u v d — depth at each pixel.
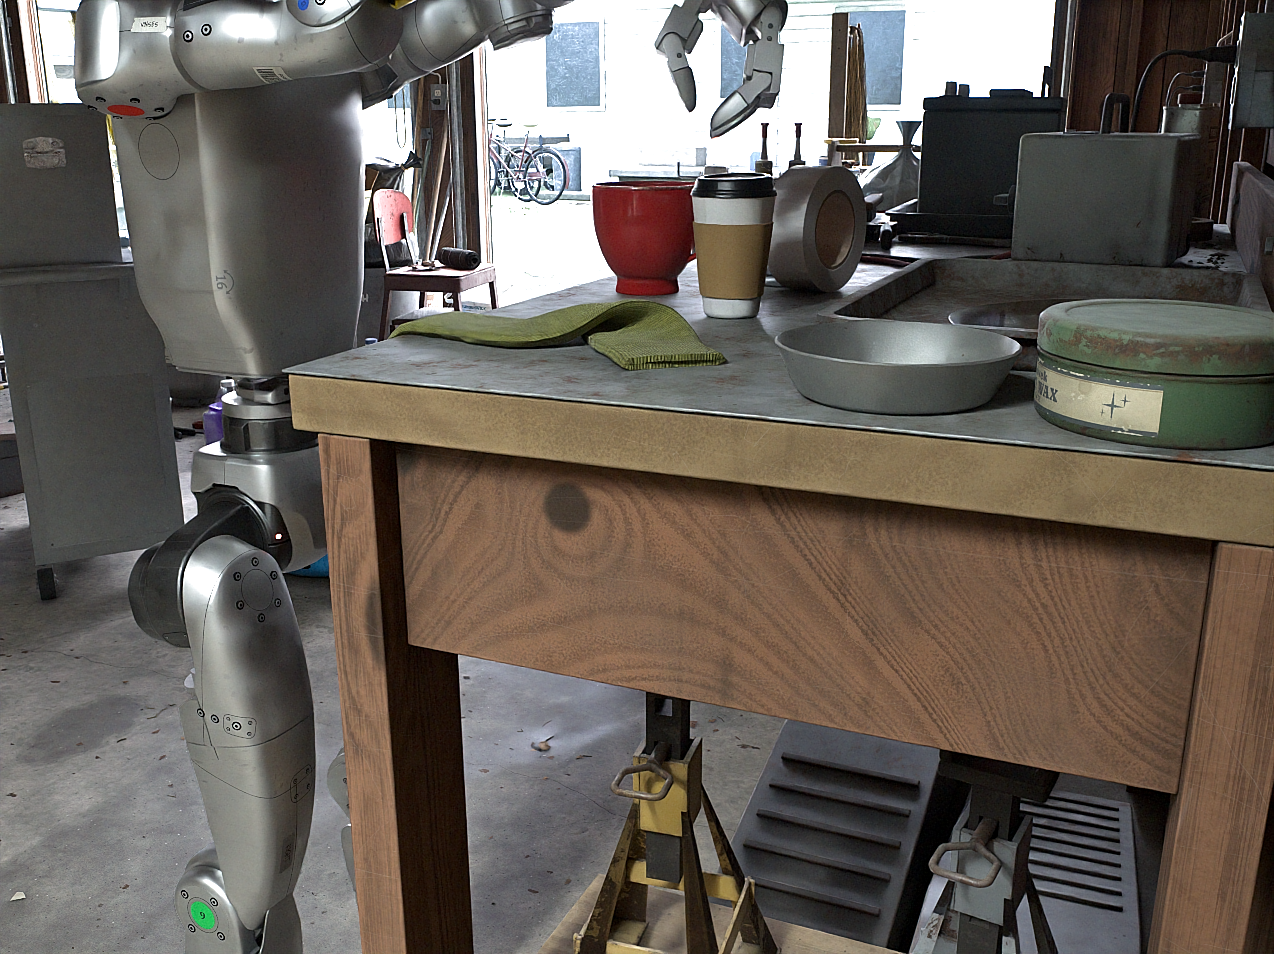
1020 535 0.623
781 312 0.965
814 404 0.658
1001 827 0.884
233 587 0.981
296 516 1.061
